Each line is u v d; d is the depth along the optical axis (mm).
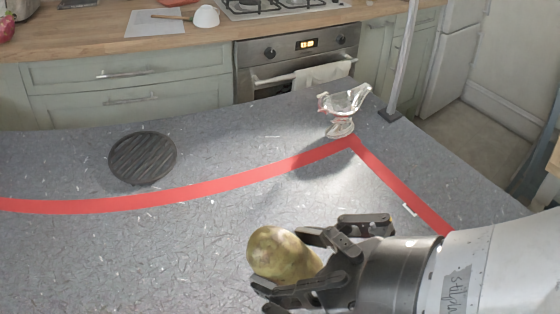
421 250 115
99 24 940
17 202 371
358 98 736
